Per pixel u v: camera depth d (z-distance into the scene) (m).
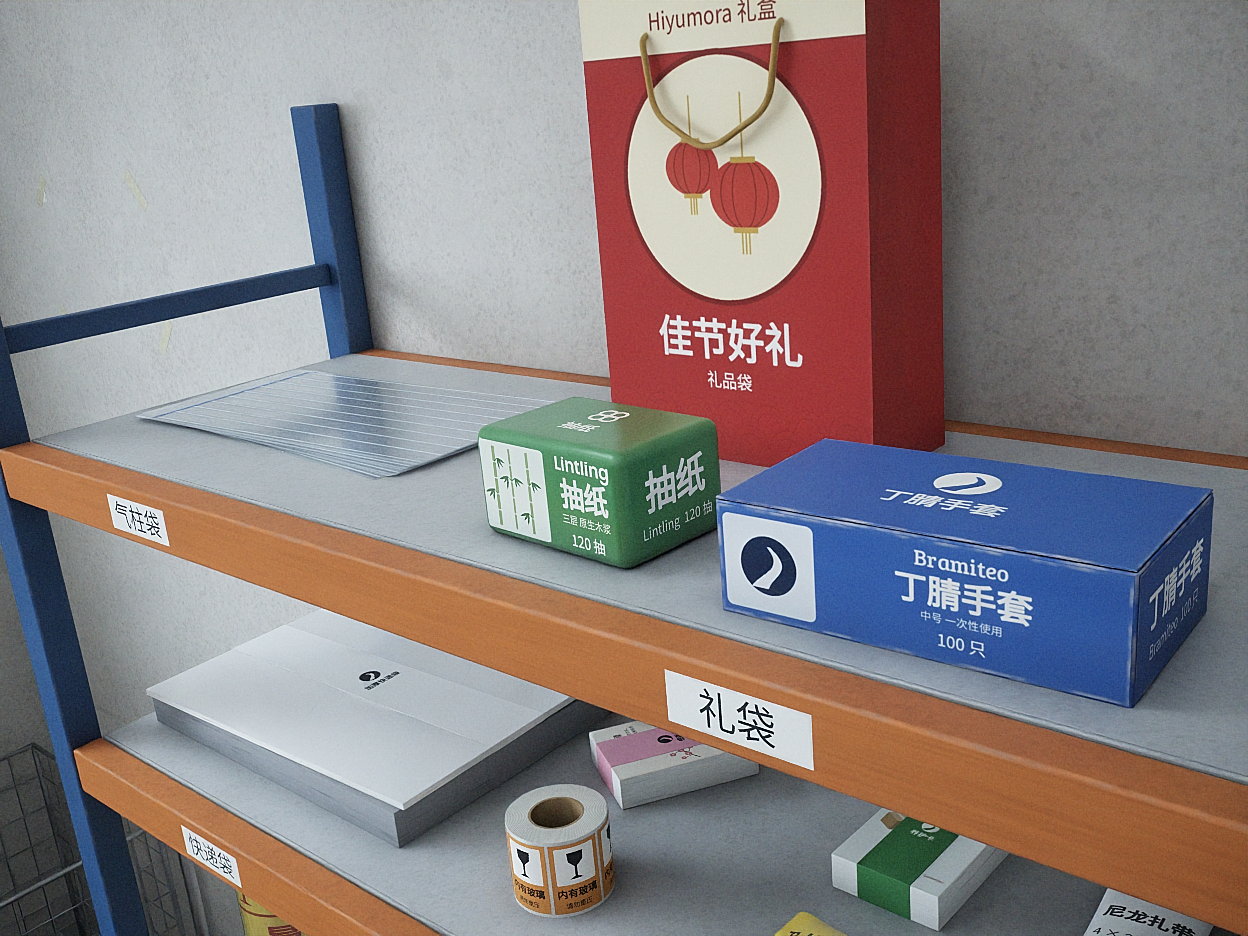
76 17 1.711
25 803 2.532
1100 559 0.540
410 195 1.357
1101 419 0.918
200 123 1.585
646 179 0.915
